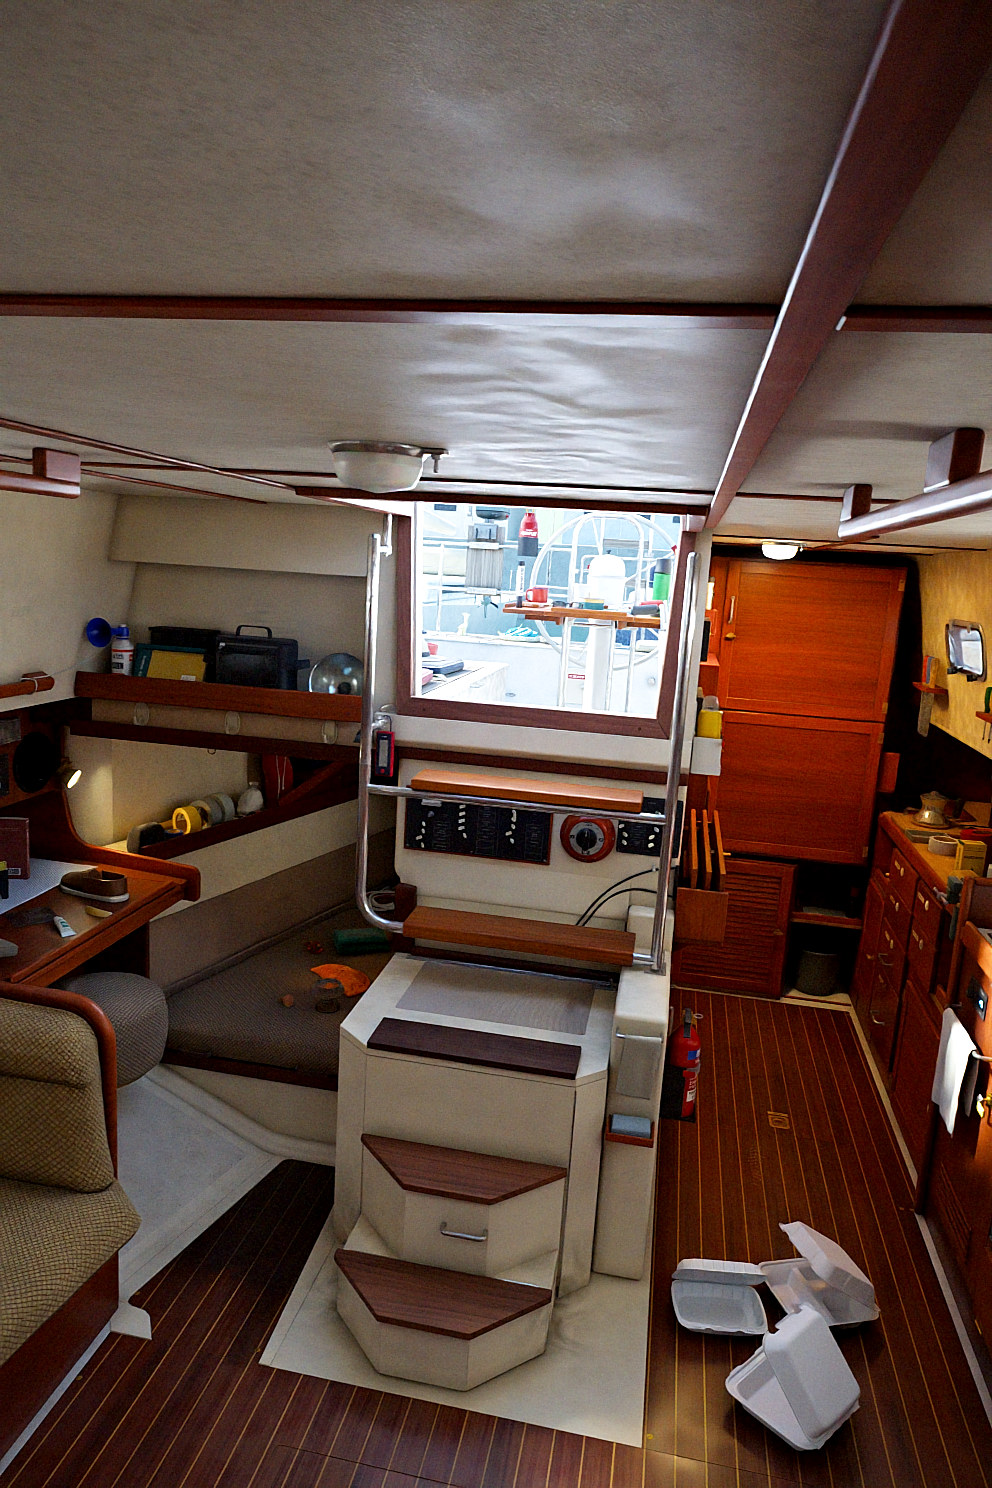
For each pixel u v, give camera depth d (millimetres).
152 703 3112
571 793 2663
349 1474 1963
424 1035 2488
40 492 1588
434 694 3572
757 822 4210
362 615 3106
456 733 2907
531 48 273
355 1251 2351
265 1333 2303
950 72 259
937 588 3727
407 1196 2309
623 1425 2115
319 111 320
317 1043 2946
